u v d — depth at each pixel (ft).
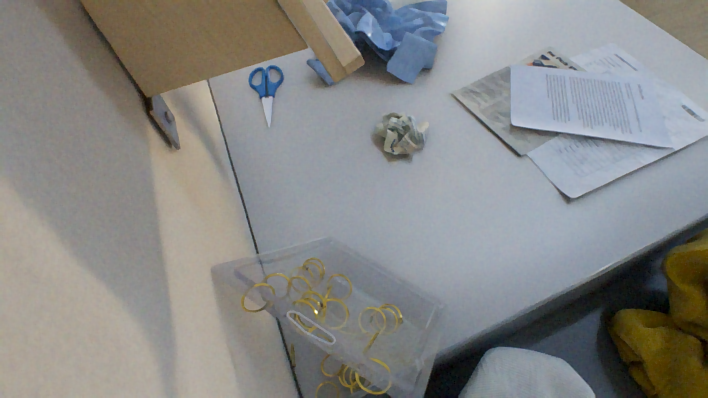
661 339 1.028
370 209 1.507
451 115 1.775
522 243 1.396
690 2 6.424
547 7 2.241
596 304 1.247
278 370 1.009
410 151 1.628
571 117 1.727
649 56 1.956
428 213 1.485
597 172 1.543
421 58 1.878
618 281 1.283
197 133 1.173
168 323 0.478
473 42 2.078
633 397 1.090
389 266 1.369
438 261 1.372
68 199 0.366
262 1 0.684
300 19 0.636
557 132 1.677
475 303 1.281
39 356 0.258
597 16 2.172
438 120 1.761
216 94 1.931
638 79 1.854
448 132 1.717
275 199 1.553
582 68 1.917
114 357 0.342
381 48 1.818
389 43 1.966
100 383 0.309
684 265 1.041
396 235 1.438
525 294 1.290
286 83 1.953
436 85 1.895
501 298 1.286
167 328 0.470
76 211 0.371
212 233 0.881
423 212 1.489
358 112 1.812
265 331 1.041
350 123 1.774
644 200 1.474
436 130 1.726
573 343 1.182
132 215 0.495
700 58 1.933
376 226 1.463
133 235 0.476
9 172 0.298
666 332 1.041
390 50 1.859
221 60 0.739
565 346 1.179
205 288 0.677
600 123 1.698
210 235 0.856
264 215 1.513
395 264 1.372
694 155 1.586
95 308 0.342
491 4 2.281
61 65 0.453
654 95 1.782
